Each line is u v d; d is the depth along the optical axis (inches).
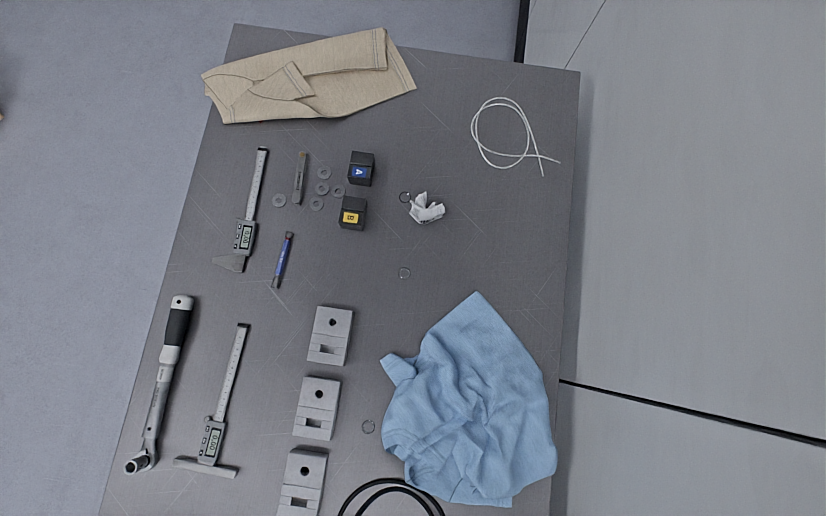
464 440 24.27
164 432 24.73
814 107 13.22
